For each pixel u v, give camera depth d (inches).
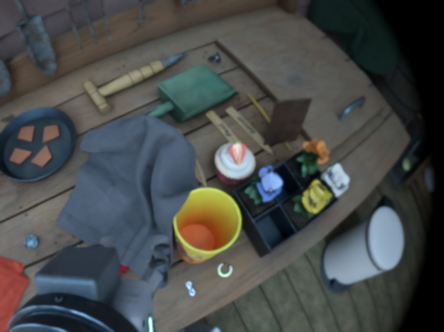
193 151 16.39
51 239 19.05
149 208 16.16
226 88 21.35
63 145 21.76
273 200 15.17
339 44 41.50
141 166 16.23
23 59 22.00
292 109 15.12
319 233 15.47
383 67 21.83
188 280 16.31
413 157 35.16
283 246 15.80
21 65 22.42
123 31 23.39
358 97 17.88
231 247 16.57
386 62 20.66
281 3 24.55
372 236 28.04
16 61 21.87
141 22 23.15
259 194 14.43
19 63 22.17
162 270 7.43
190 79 20.93
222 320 43.69
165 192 13.97
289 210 14.70
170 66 23.48
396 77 28.94
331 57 20.18
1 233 19.91
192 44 24.27
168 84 20.62
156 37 25.27
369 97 17.62
